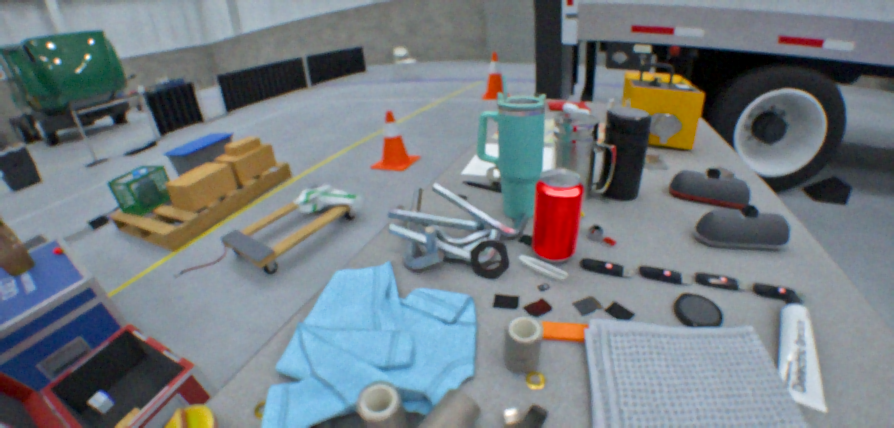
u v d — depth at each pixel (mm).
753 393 248
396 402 252
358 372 312
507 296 421
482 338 368
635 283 418
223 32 15944
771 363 268
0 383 691
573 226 438
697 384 269
